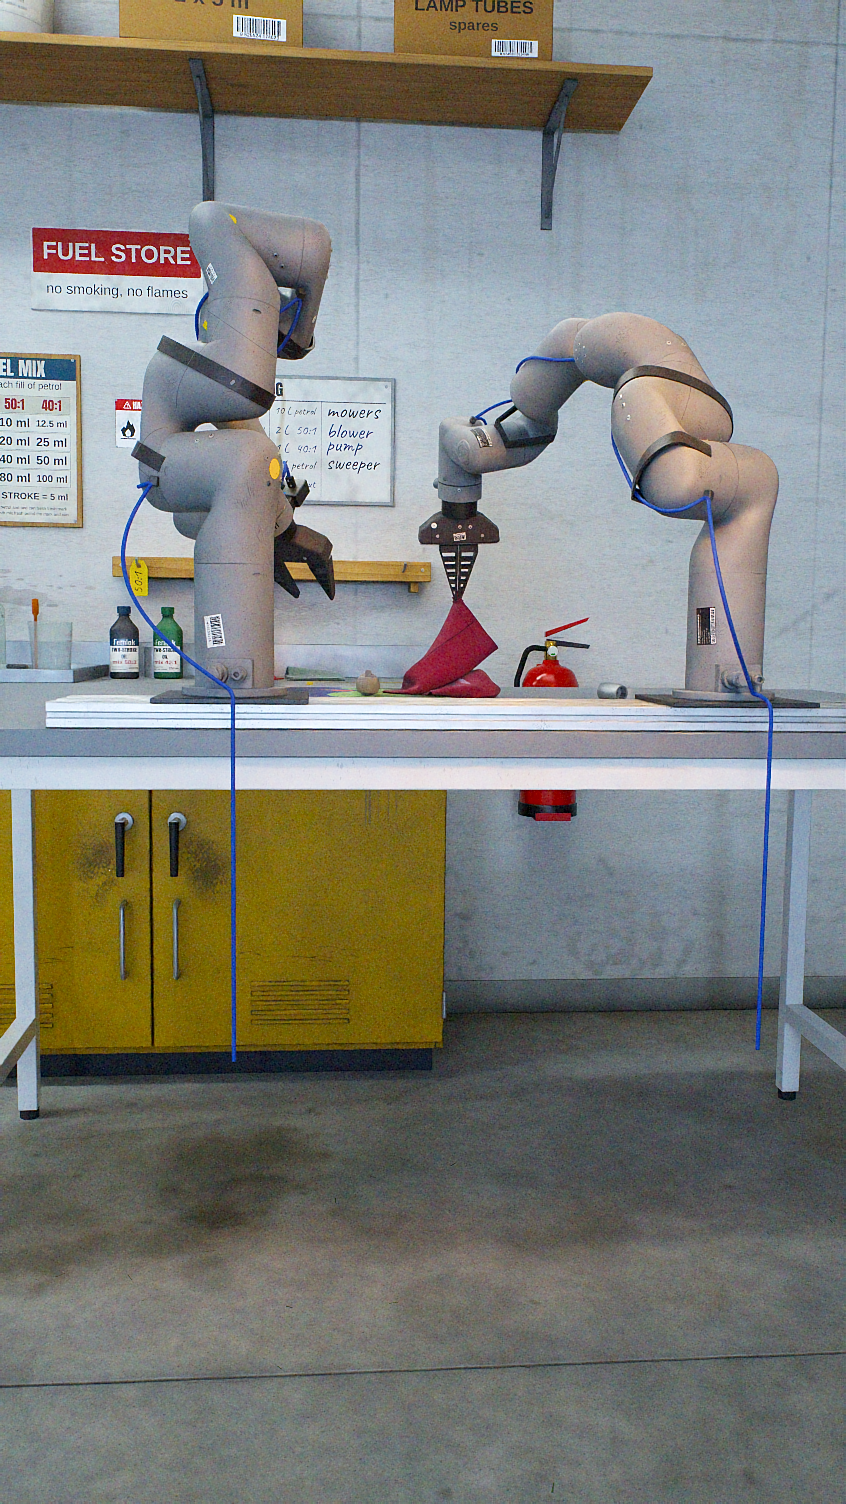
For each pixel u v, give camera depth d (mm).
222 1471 1484
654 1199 2213
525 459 2004
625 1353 1738
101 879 2667
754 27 3089
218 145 3005
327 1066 2827
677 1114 2605
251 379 1416
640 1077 2819
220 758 1407
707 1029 3168
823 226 3154
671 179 3109
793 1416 1603
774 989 3340
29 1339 1753
